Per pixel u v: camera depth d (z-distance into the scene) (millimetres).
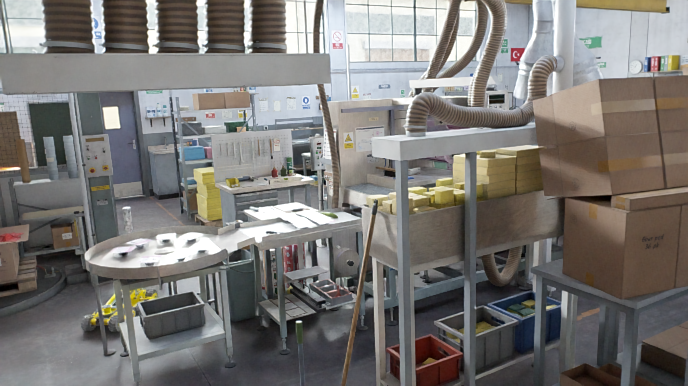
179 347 3399
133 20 1447
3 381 3532
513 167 2700
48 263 6095
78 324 4388
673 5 11098
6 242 4882
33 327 4366
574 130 2394
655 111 2314
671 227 2252
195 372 3545
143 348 3362
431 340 2917
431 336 2914
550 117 2534
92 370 3628
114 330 4176
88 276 5366
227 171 6030
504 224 2696
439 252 2500
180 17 1513
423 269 2478
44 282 5230
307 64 1663
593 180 2316
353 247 3911
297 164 11493
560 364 3068
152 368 3621
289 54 1628
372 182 4496
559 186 2526
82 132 5264
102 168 5329
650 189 2287
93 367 3668
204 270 3409
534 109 2619
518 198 2721
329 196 4663
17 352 3937
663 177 2311
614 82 2254
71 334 4205
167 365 3654
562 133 2470
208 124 10392
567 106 2422
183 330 3585
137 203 9401
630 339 2262
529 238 2824
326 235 3786
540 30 3724
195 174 7581
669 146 2329
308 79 1672
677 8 11038
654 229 2223
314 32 3951
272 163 6294
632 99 2279
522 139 2594
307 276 3572
